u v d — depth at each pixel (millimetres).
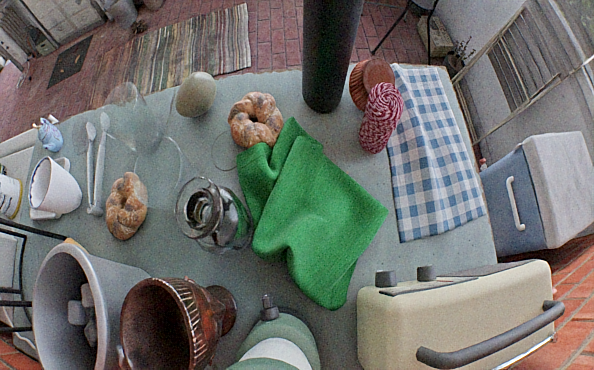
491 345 126
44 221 313
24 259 285
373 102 266
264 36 1552
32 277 277
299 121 370
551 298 159
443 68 412
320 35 241
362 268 306
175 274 300
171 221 322
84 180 340
